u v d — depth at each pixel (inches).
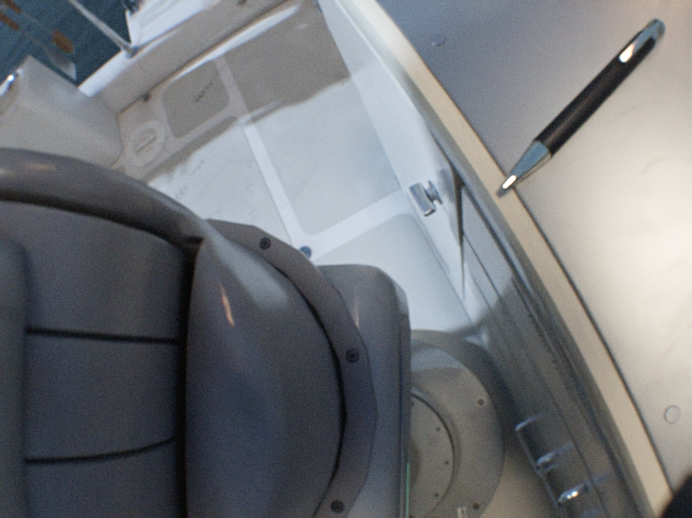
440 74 7.88
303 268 7.55
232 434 4.48
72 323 3.38
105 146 52.69
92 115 51.28
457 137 7.77
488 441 34.76
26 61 41.13
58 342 3.26
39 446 2.95
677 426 5.54
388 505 6.73
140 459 3.78
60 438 3.11
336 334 7.16
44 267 3.25
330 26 17.44
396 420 7.30
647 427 5.71
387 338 7.30
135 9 54.11
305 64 50.14
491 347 30.24
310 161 47.00
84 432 3.28
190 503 4.30
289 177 47.30
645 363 5.92
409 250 42.03
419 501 31.83
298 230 45.73
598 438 8.00
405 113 11.94
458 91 7.71
